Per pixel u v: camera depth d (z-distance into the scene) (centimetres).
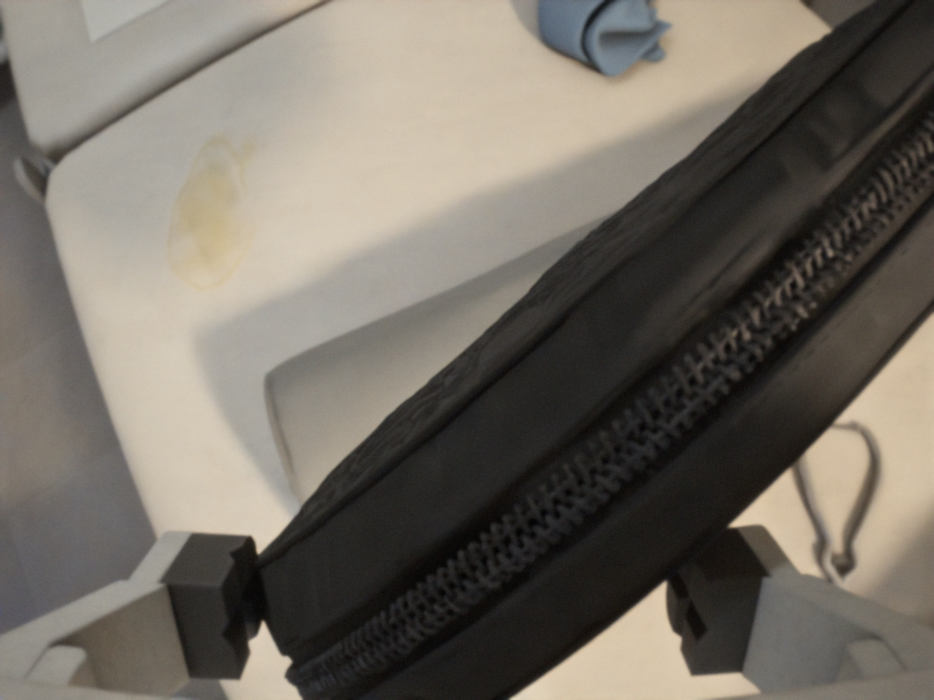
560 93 53.7
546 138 52.4
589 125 52.4
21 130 155.0
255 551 10.9
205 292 51.1
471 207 51.1
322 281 50.3
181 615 9.4
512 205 50.7
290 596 9.1
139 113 58.8
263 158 54.8
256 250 51.8
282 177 53.9
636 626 40.0
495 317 39.2
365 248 50.8
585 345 7.5
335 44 58.3
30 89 62.4
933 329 43.6
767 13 54.4
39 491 122.0
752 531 10.3
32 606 114.5
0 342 134.4
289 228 52.1
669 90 52.6
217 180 54.0
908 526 39.6
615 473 6.9
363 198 52.3
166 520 46.0
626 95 52.9
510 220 50.3
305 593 9.0
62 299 135.8
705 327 7.1
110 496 120.1
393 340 40.3
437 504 7.7
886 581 38.7
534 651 7.8
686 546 7.4
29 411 128.0
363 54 57.5
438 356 38.6
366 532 8.2
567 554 7.2
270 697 40.9
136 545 116.5
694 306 7.2
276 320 49.7
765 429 7.0
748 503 7.4
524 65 55.1
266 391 40.4
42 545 118.3
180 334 50.3
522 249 49.4
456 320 39.8
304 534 9.1
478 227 50.4
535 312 9.5
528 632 7.6
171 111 57.9
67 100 60.7
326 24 59.3
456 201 51.4
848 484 41.1
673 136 51.1
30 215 144.9
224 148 55.7
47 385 129.5
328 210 52.3
